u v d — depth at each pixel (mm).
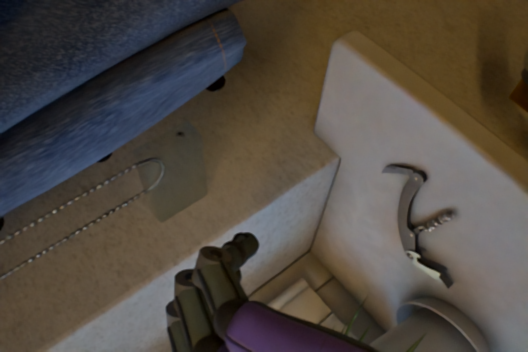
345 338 138
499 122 542
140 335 480
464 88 573
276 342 137
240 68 566
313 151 498
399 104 374
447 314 445
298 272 673
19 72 229
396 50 606
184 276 196
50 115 260
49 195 447
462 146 341
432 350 430
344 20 637
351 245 573
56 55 232
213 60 268
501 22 667
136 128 300
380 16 649
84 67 239
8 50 230
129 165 473
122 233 429
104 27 235
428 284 476
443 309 452
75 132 262
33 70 230
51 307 383
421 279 483
